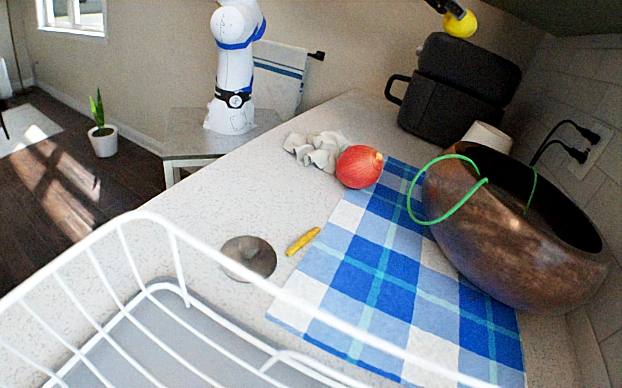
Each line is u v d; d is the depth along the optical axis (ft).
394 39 3.044
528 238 0.666
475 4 2.398
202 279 0.795
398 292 0.906
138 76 5.322
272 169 1.392
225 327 0.686
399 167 1.756
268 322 0.737
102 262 0.729
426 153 2.150
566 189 1.322
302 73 3.572
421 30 2.843
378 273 0.968
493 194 0.771
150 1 4.144
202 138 2.461
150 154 6.254
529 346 0.803
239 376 0.589
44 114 6.741
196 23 4.047
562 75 1.662
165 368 0.551
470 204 0.814
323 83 3.767
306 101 4.031
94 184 4.914
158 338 0.605
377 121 2.514
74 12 5.556
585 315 0.835
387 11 2.888
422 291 0.938
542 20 1.654
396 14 2.864
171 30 4.323
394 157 1.897
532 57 2.374
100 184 4.964
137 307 0.652
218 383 0.511
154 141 6.182
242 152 1.465
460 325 0.836
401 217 1.283
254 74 3.875
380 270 0.982
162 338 0.609
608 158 0.993
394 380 0.646
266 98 4.017
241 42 2.012
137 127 6.271
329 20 3.242
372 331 0.768
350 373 0.659
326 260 0.969
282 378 0.610
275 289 0.437
